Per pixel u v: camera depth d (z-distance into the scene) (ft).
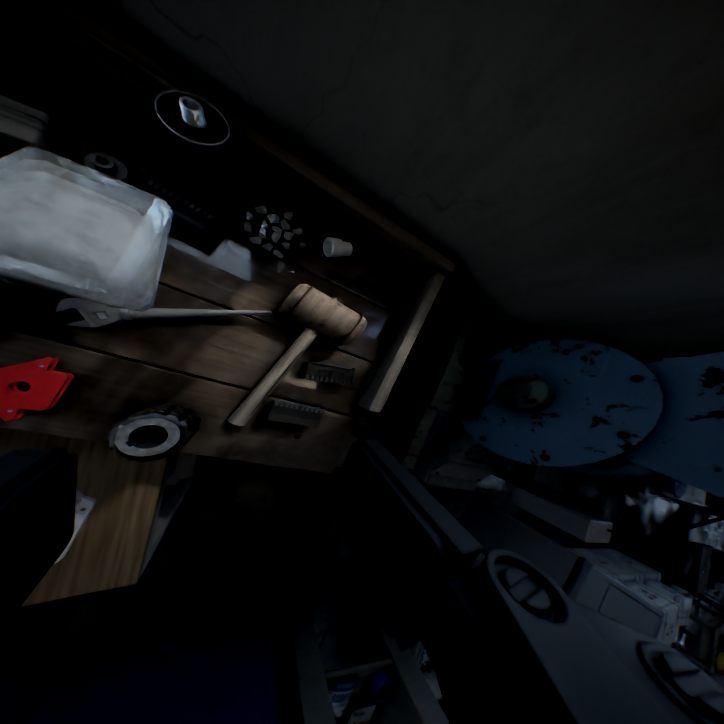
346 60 0.927
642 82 0.775
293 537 3.947
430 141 1.113
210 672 2.670
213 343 1.330
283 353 1.487
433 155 1.168
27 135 0.932
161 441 1.092
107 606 2.993
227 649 2.928
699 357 1.099
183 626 3.322
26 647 2.708
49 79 1.065
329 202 1.381
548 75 0.817
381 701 3.258
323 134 1.222
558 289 1.844
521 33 0.751
